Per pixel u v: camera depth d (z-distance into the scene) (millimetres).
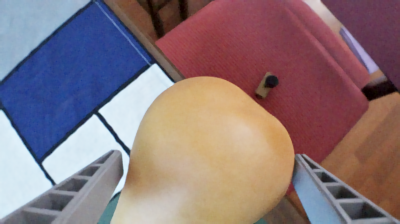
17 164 294
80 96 303
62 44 310
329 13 1107
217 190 82
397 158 1041
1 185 291
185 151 84
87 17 313
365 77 586
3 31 312
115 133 299
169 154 86
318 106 556
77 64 307
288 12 593
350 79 583
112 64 307
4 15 314
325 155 568
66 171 294
